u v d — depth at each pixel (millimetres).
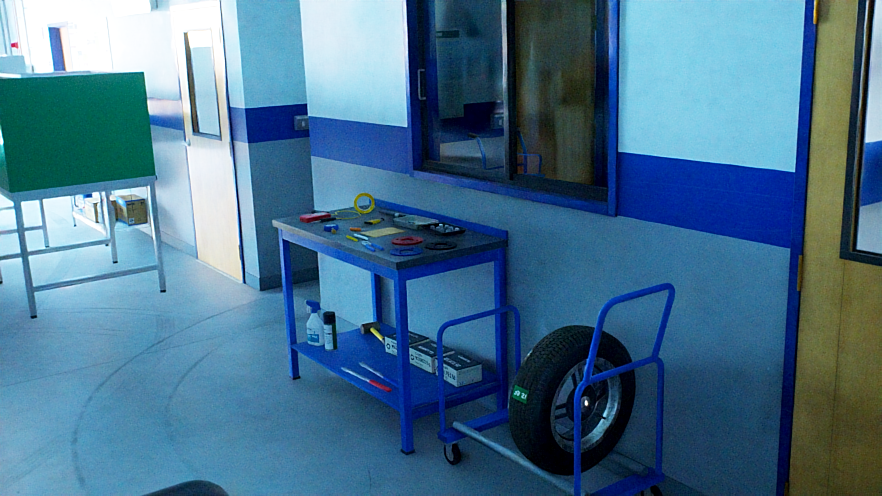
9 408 4478
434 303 4529
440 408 3667
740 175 2884
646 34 3109
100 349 5305
